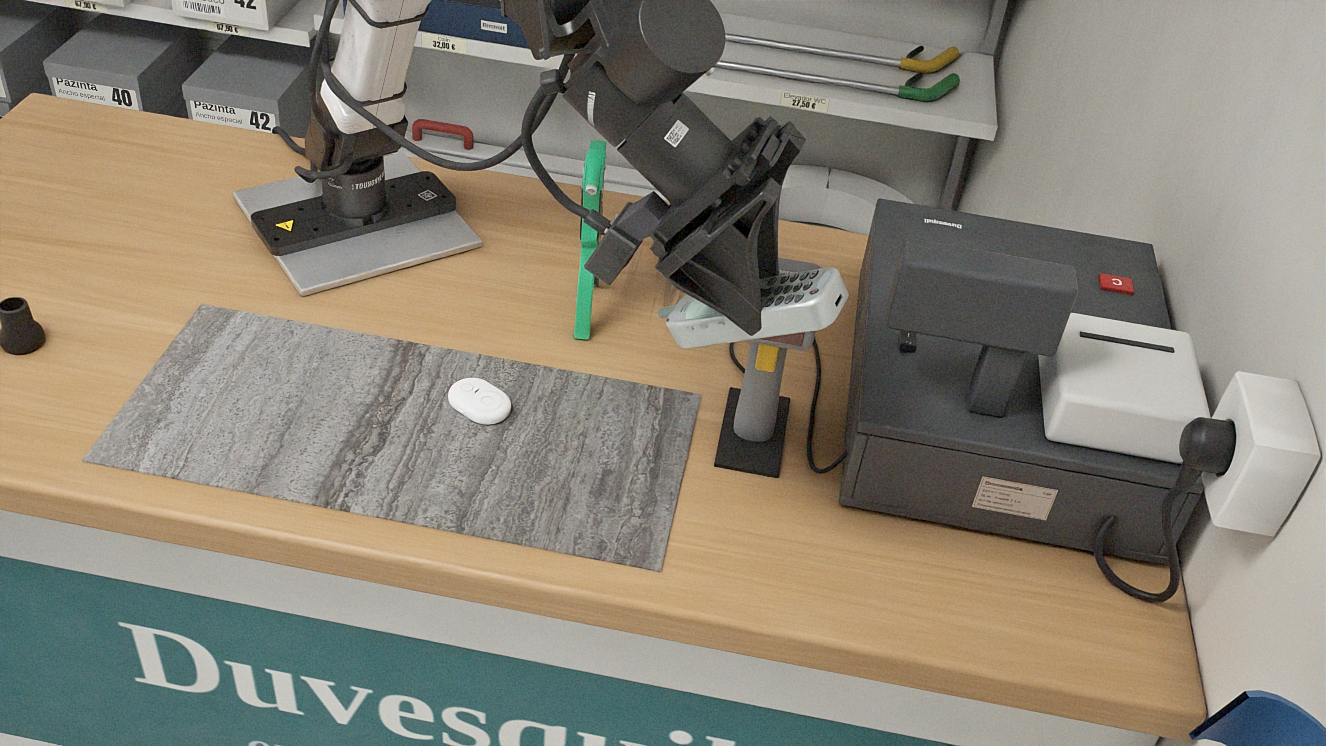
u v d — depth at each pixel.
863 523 1.055
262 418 1.084
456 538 1.003
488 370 1.157
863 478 1.037
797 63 2.484
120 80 2.622
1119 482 0.993
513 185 1.398
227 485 1.022
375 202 1.280
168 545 1.087
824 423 1.146
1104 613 1.004
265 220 1.274
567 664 1.098
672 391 1.158
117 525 1.015
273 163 1.389
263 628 1.139
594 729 1.151
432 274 1.262
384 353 1.162
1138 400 0.972
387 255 1.265
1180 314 1.181
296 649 1.151
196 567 1.100
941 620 0.984
